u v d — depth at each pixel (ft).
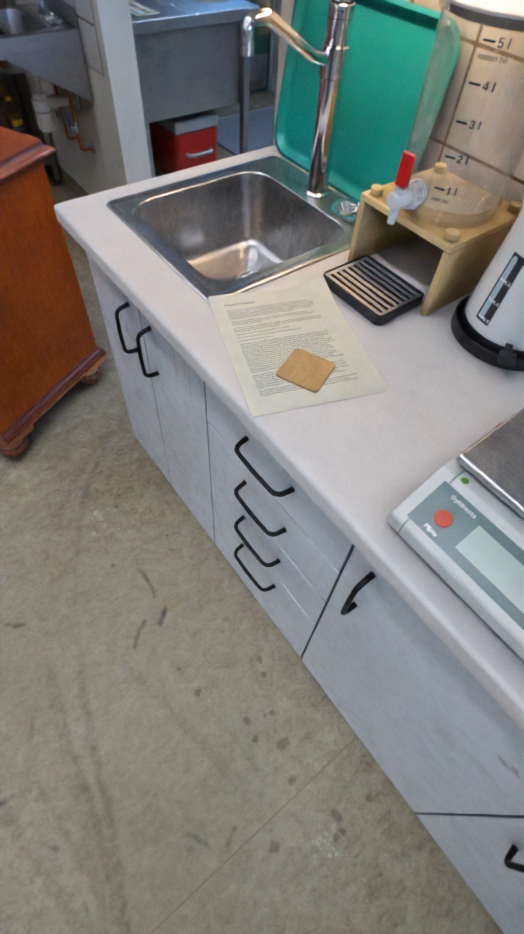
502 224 2.589
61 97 6.943
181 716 4.103
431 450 2.189
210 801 3.768
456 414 2.328
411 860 3.619
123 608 4.615
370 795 3.843
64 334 5.364
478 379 2.480
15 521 5.095
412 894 3.506
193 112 7.280
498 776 2.215
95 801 3.731
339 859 3.601
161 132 7.790
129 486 5.421
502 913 3.009
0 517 5.114
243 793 3.809
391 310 2.679
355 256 3.015
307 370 2.434
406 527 1.819
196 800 3.767
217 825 3.682
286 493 2.552
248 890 3.473
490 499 1.775
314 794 3.828
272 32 11.873
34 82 6.624
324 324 2.675
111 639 4.443
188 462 4.074
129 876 3.485
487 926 3.425
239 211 3.899
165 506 5.293
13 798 3.716
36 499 5.263
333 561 2.593
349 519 1.962
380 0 2.860
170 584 4.778
